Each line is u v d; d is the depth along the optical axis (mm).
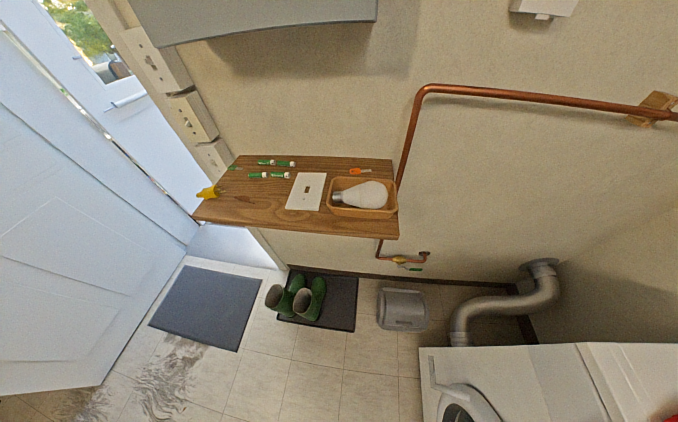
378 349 949
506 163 423
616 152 343
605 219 510
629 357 207
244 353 949
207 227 1545
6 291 518
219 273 1267
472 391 437
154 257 1117
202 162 546
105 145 839
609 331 552
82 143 745
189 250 1395
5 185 508
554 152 376
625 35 207
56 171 643
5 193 510
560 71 262
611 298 562
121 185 936
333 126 421
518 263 825
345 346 967
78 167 740
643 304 472
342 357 932
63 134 673
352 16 183
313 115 405
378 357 924
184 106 369
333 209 330
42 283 618
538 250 712
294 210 368
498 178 462
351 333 1009
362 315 1071
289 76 344
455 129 382
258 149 500
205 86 372
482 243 723
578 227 562
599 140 333
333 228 336
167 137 1168
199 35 208
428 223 664
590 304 628
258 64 330
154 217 1138
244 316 1076
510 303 776
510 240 680
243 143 488
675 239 417
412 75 316
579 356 234
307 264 1163
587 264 658
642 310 473
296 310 821
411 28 262
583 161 377
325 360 926
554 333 755
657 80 233
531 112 323
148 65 304
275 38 294
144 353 932
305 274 1253
